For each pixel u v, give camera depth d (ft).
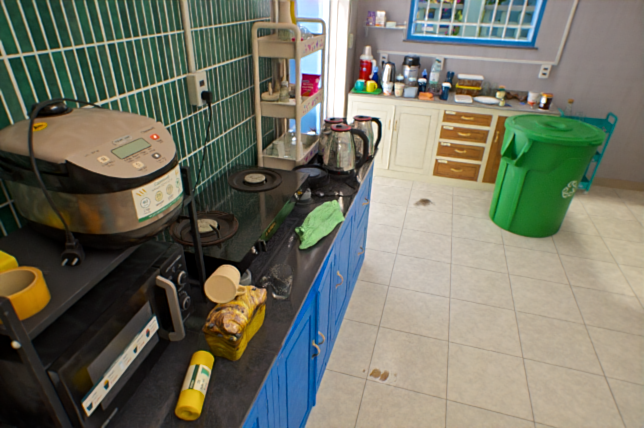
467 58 13.081
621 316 8.281
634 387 6.803
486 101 12.420
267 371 3.539
